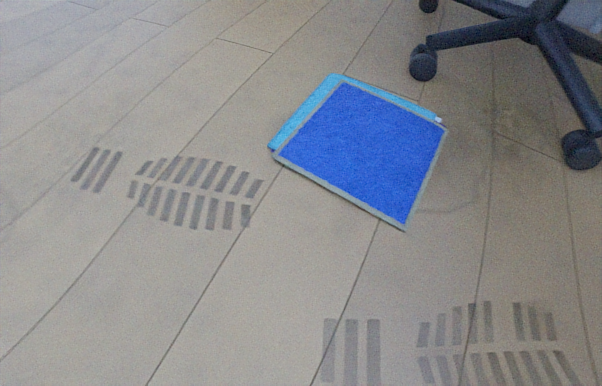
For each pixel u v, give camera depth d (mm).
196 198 329
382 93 447
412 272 294
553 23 451
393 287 284
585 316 266
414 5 684
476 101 469
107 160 354
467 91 483
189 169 355
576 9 717
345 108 419
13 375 214
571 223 335
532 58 589
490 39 452
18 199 310
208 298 267
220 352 238
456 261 302
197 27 560
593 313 268
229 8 614
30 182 325
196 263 287
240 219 320
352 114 413
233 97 435
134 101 423
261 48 517
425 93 469
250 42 528
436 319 265
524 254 308
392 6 666
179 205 322
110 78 456
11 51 497
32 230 288
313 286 282
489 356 242
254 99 435
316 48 525
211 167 359
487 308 270
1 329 232
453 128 425
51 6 621
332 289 281
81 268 269
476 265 300
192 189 338
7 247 275
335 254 303
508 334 254
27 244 278
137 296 259
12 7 606
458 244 315
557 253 309
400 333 257
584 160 370
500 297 277
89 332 235
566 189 369
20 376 213
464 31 437
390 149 379
